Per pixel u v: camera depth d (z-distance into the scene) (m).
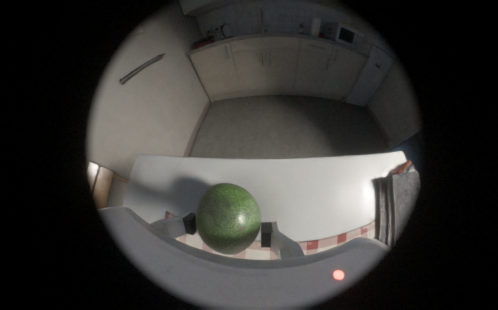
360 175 0.111
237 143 1.044
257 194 0.126
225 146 1.043
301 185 0.124
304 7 0.420
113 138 0.236
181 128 0.909
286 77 1.084
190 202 0.125
